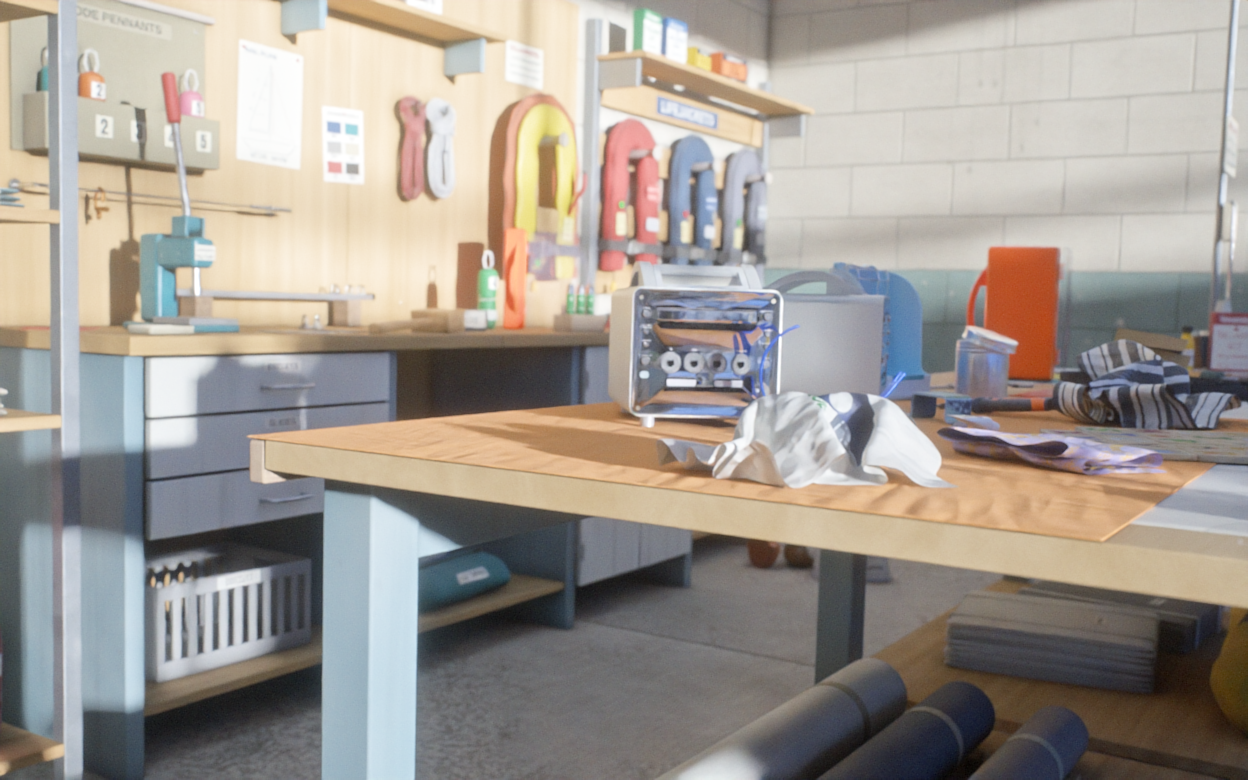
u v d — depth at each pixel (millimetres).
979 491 1014
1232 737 2187
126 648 2349
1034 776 1763
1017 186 5035
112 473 2340
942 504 940
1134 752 2130
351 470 1179
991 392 1993
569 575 3580
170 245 2647
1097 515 909
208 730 2682
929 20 5194
